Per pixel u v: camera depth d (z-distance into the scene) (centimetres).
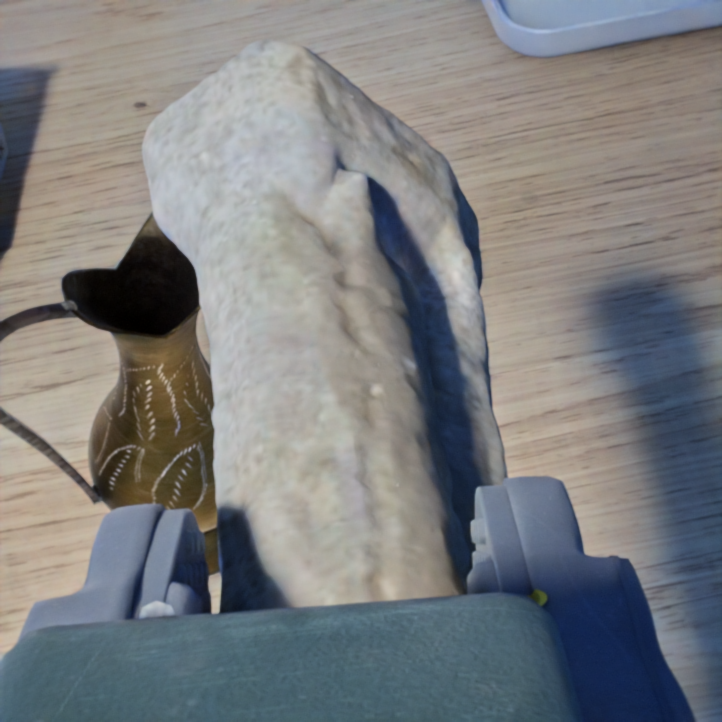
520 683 7.3
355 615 8.1
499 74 66.4
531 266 59.7
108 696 7.5
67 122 64.7
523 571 15.0
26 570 51.7
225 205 22.2
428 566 17.9
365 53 67.2
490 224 61.1
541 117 64.7
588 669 13.1
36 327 58.0
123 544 16.2
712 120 64.6
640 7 68.3
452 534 18.9
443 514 18.9
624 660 13.2
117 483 46.3
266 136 22.3
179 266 42.8
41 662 7.8
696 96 65.4
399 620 8.0
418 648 7.7
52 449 44.2
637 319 58.1
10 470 54.1
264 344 20.2
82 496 53.4
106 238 60.7
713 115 64.7
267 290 20.9
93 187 62.4
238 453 19.5
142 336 40.6
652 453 54.4
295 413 19.4
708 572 51.5
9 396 56.0
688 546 52.1
